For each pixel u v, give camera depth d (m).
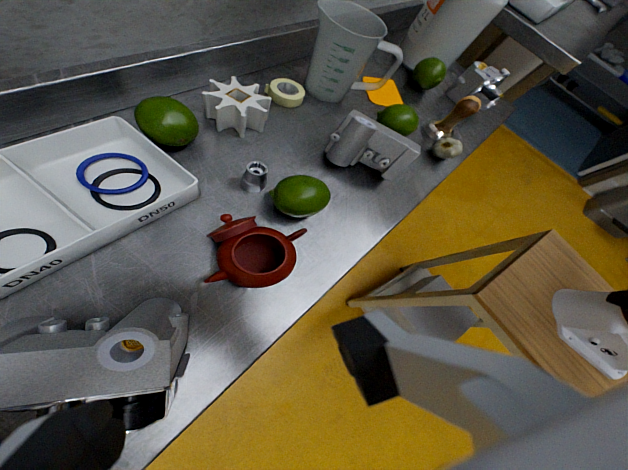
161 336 0.179
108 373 0.165
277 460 0.834
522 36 0.675
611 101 3.249
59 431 0.052
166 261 0.269
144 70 0.304
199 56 0.336
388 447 0.940
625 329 0.471
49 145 0.257
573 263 0.656
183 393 0.228
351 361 0.058
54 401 0.158
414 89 0.551
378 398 0.060
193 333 0.249
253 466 0.811
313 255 0.320
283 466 0.832
